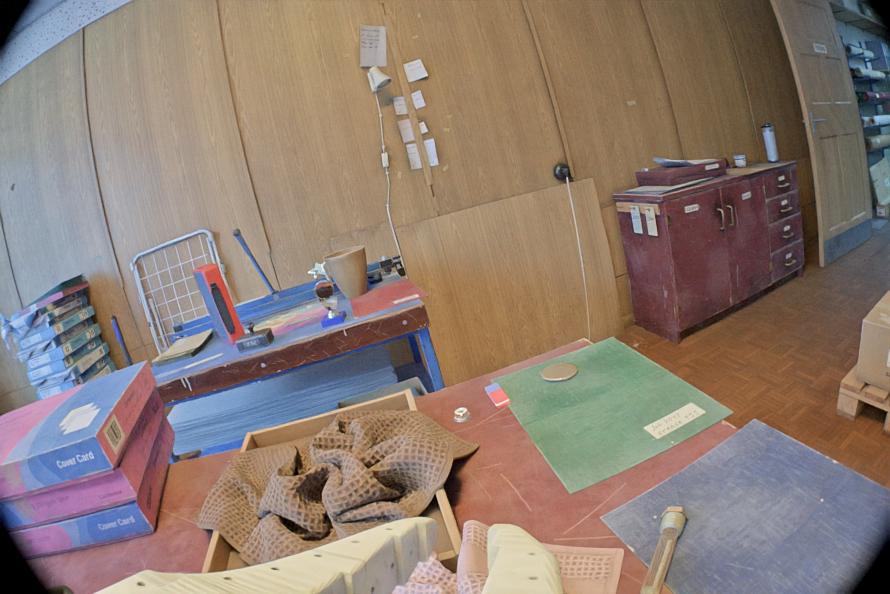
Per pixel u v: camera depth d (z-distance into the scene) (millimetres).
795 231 2253
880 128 3101
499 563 72
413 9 1953
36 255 1674
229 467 535
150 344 1943
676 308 2092
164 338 1959
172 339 1549
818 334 1706
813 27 2025
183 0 1650
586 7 2143
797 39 2001
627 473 422
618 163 2353
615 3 2176
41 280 1705
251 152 1916
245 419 1542
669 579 272
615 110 2294
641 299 2392
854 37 2838
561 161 2274
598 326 2436
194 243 1924
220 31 1740
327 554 74
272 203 1986
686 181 2069
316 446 491
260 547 395
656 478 399
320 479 461
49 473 362
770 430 388
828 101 2152
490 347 2311
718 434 424
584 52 2191
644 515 355
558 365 692
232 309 1329
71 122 1611
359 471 432
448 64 2050
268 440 645
